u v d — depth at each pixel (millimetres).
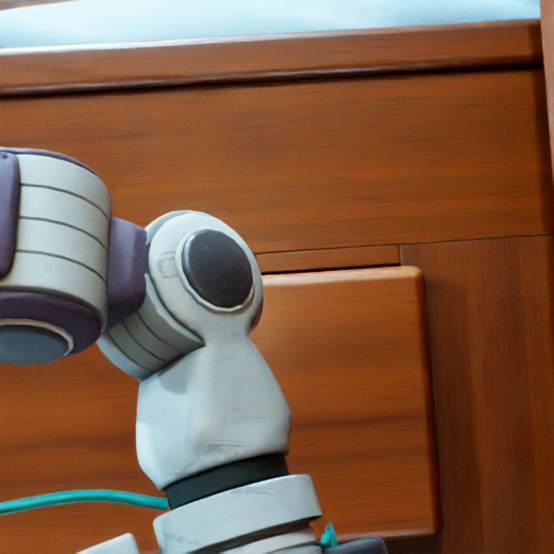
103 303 325
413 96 764
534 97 768
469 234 764
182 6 802
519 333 764
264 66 751
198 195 755
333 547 343
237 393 337
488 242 764
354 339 738
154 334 341
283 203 758
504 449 761
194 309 336
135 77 747
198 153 756
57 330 317
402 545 756
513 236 765
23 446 726
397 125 763
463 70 766
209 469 331
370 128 762
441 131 764
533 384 763
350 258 759
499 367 763
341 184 760
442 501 758
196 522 323
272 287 736
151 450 339
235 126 758
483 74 767
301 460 734
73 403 728
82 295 315
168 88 756
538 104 768
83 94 753
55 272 312
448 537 758
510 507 761
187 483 332
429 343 761
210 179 756
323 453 735
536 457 762
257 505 323
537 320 765
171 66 748
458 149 765
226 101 758
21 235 313
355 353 737
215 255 342
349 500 735
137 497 339
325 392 736
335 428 736
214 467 330
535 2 819
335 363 737
